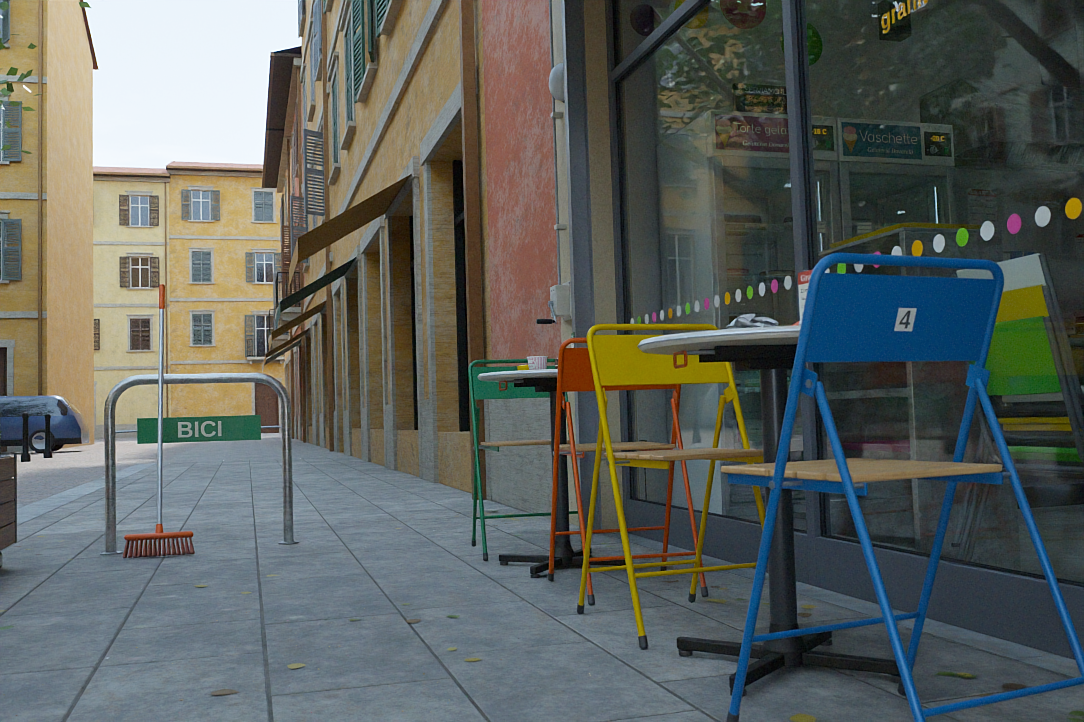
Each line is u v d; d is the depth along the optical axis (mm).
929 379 2980
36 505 7705
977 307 1773
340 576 3761
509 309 6477
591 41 4987
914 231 3001
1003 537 3018
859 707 1925
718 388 4741
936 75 6014
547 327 5671
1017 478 1718
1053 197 6199
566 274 5323
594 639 2587
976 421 3017
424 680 2239
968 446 3004
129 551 4401
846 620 2710
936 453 2971
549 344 5639
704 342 2076
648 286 5409
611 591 3272
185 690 2200
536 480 5822
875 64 5899
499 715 1952
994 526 3012
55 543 5106
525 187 6070
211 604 3252
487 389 4338
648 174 5450
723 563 3783
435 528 5298
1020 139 5381
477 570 3823
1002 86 5628
